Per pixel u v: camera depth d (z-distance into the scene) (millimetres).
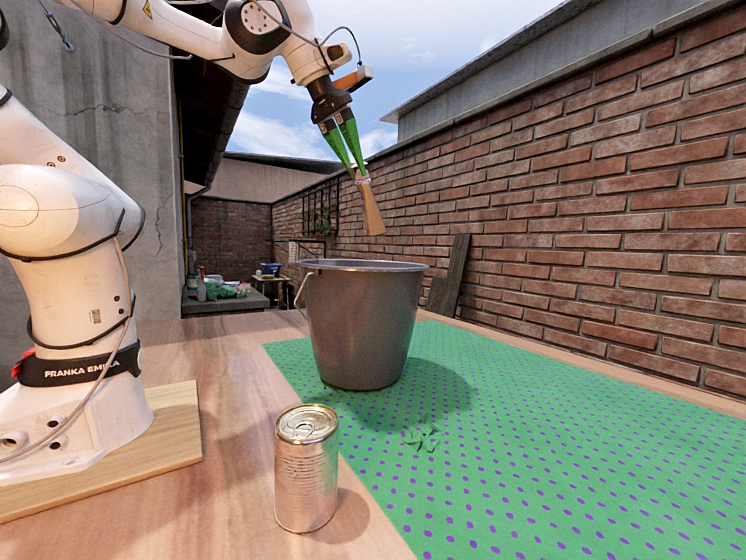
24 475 367
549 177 1346
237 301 1745
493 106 1552
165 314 1402
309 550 307
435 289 1937
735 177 891
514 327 1516
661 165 1027
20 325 1158
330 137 712
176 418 508
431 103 4572
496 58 3547
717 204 925
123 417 441
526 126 1430
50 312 385
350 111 627
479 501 373
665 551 318
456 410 582
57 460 391
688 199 976
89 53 1170
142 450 429
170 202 1362
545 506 369
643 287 1080
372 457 445
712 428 551
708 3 906
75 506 348
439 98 4425
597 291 1203
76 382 401
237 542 313
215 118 2604
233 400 592
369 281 567
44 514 337
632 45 1065
